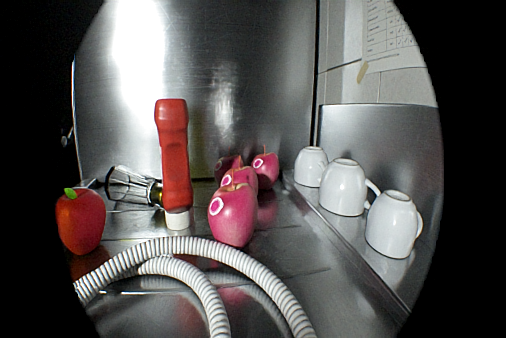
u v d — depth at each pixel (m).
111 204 0.353
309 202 0.330
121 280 0.187
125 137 0.436
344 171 0.281
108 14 0.362
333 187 0.287
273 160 0.411
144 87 0.419
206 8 0.403
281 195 0.406
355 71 0.380
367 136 0.322
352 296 0.174
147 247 0.189
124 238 0.255
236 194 0.223
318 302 0.171
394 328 0.133
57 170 1.478
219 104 0.458
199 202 0.372
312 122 0.593
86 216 0.198
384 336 0.129
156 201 0.331
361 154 0.340
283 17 0.435
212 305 0.151
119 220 0.300
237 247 0.230
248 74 0.454
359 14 0.346
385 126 0.278
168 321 0.152
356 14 0.355
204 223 0.302
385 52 0.292
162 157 0.241
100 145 0.428
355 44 0.371
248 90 0.462
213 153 0.483
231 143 0.485
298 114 0.498
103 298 0.161
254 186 0.310
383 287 0.161
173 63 0.419
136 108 0.426
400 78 0.268
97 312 0.144
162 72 0.419
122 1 0.363
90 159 0.430
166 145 0.237
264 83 0.465
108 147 0.433
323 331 0.145
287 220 0.312
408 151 0.237
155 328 0.144
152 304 0.165
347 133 0.379
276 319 0.157
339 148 0.410
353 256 0.209
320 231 0.282
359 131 0.342
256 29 0.432
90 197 0.213
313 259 0.227
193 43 0.416
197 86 0.440
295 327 0.136
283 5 0.429
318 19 0.513
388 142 0.274
